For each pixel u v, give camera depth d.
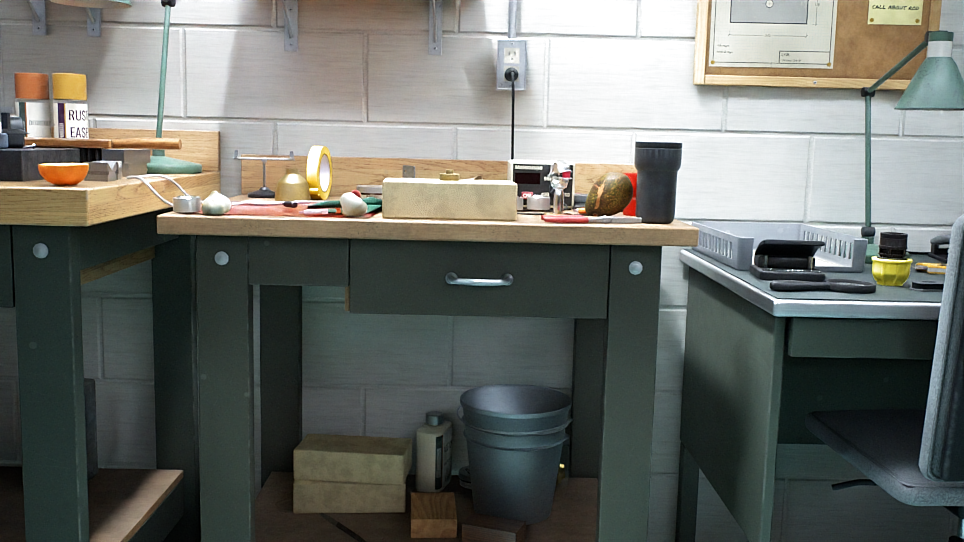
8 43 2.101
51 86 2.115
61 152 1.674
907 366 2.187
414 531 1.829
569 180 1.888
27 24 2.097
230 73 2.116
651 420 1.671
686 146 2.152
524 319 2.202
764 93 2.138
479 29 2.110
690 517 2.199
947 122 2.152
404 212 1.601
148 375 2.209
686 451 2.177
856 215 2.179
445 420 2.233
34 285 1.472
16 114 1.975
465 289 1.634
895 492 1.547
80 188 1.406
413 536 1.830
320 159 1.979
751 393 1.667
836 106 2.144
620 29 2.114
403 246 1.622
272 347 2.132
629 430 1.673
